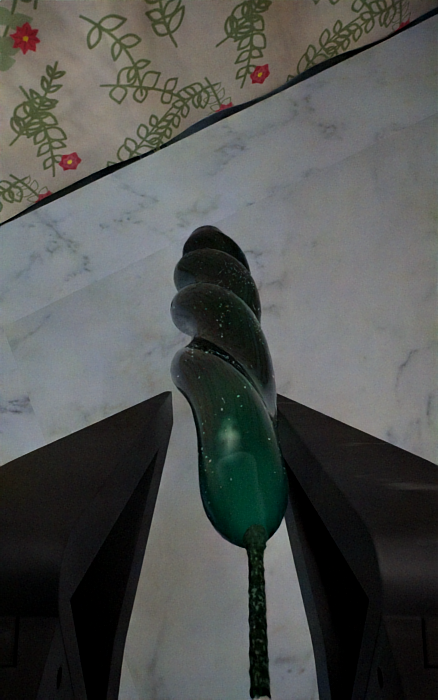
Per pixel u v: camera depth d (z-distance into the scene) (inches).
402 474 3.43
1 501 3.09
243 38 21.36
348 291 20.11
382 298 19.84
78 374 20.18
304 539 4.38
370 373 18.86
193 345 5.17
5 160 21.12
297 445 4.27
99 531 3.32
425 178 21.50
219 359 4.49
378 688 2.77
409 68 23.76
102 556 4.30
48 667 2.57
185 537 17.60
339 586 4.10
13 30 17.40
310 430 4.33
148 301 20.96
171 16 19.55
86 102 20.63
